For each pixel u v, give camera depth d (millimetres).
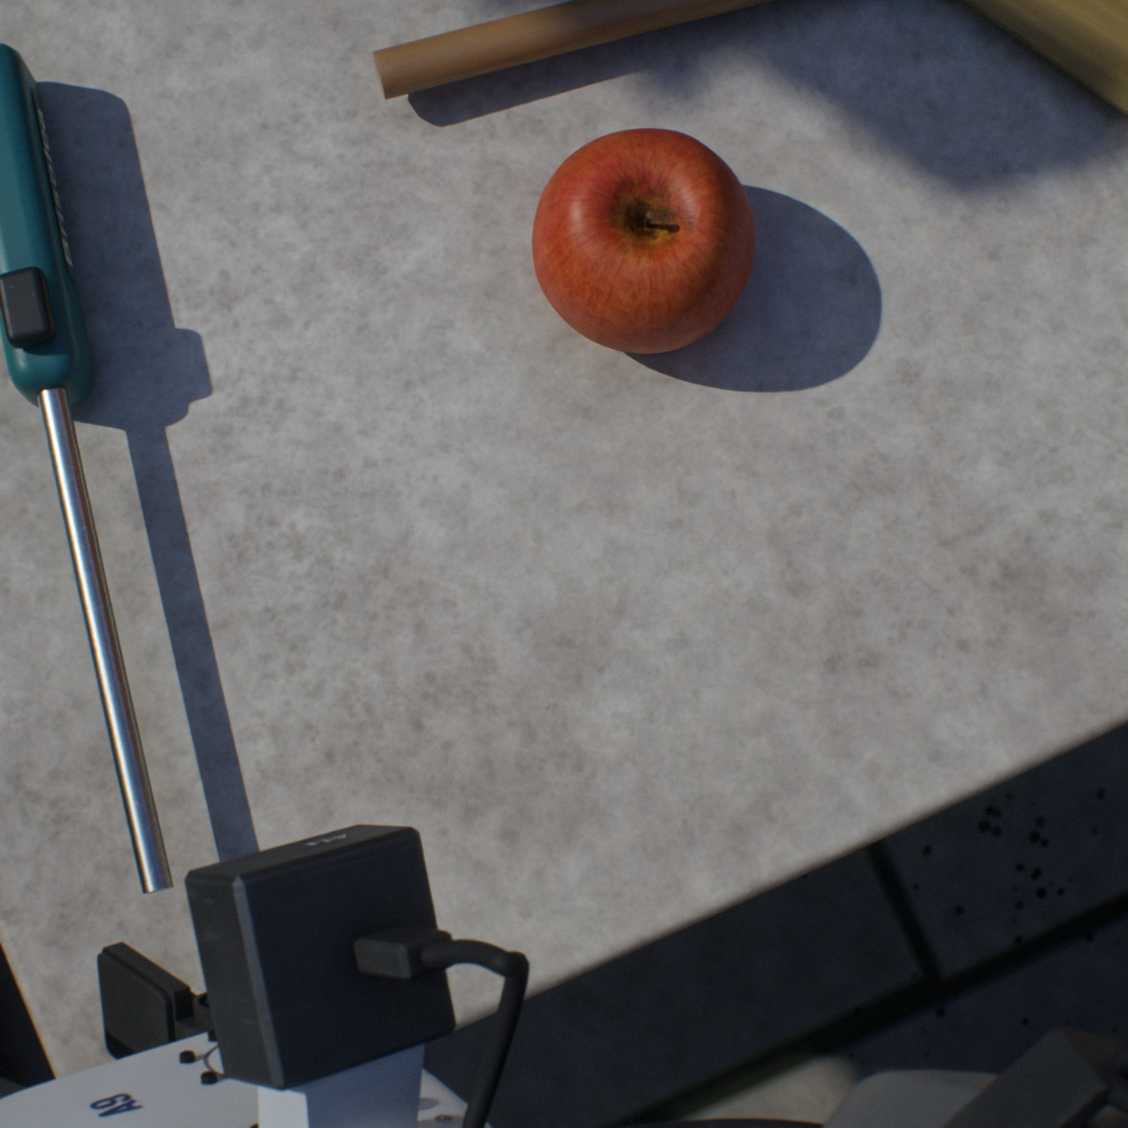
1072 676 647
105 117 687
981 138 681
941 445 662
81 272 677
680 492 660
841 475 660
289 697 650
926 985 1481
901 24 689
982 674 648
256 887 417
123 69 690
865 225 676
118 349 672
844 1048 1471
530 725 647
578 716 648
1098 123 681
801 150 681
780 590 654
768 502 659
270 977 417
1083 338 668
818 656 650
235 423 667
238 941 418
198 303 675
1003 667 648
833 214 677
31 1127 474
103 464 665
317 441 665
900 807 641
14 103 654
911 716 646
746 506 659
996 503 658
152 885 612
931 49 687
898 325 669
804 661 650
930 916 1486
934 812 643
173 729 649
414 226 678
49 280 643
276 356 671
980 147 680
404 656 652
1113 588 652
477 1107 435
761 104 684
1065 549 655
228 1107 476
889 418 664
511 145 683
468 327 671
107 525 661
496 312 672
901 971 1479
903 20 689
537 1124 1463
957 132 681
